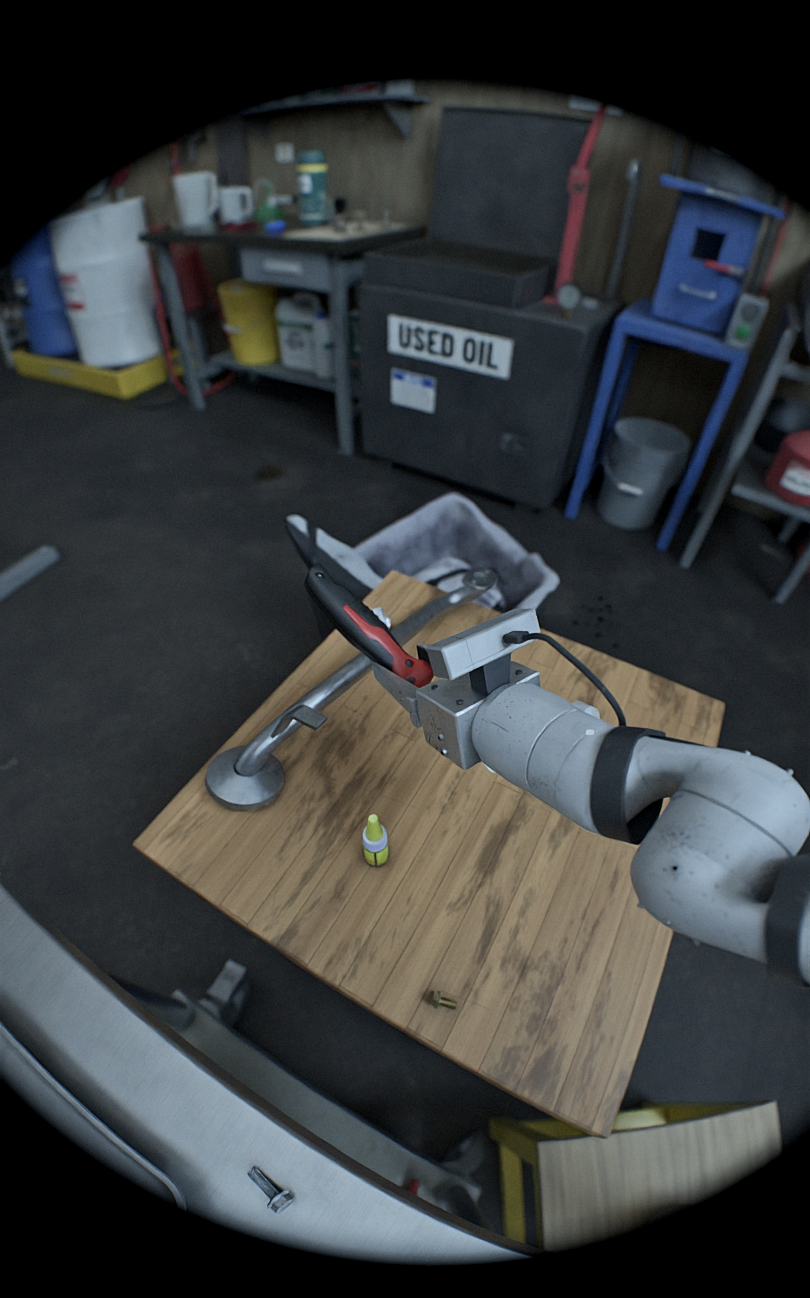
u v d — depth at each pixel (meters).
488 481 2.127
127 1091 0.297
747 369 1.912
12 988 0.328
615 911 0.568
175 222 2.594
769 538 2.195
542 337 1.644
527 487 2.060
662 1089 0.919
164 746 1.370
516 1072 0.462
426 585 0.910
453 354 1.828
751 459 1.646
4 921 0.358
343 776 0.661
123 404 2.772
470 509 1.548
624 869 0.600
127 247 2.418
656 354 2.047
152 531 1.985
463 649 0.367
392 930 0.545
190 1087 0.304
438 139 1.754
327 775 0.661
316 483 2.257
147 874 1.147
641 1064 0.951
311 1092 0.700
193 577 1.817
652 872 0.258
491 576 0.855
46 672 1.507
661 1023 1.002
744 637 1.768
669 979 1.059
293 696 0.739
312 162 1.781
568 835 0.625
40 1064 0.270
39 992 0.329
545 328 1.619
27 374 3.130
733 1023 0.999
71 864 1.144
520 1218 0.684
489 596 1.451
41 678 1.491
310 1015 0.989
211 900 0.552
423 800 0.645
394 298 1.779
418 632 0.774
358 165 2.018
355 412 2.360
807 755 1.456
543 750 0.336
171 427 2.579
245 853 0.589
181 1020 0.725
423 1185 0.628
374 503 2.176
